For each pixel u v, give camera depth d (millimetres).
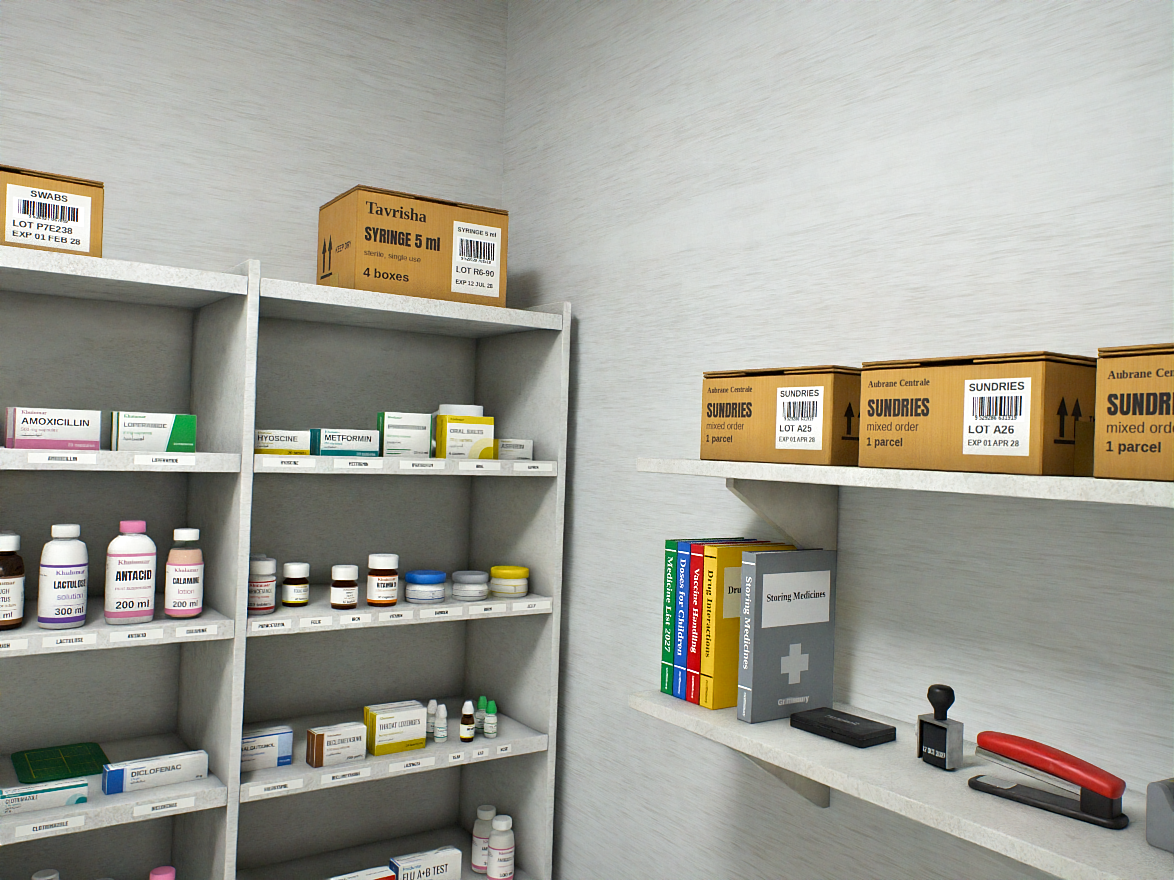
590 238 1952
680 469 1326
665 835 1703
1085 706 1116
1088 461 998
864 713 1339
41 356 1731
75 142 1766
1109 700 1094
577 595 1946
